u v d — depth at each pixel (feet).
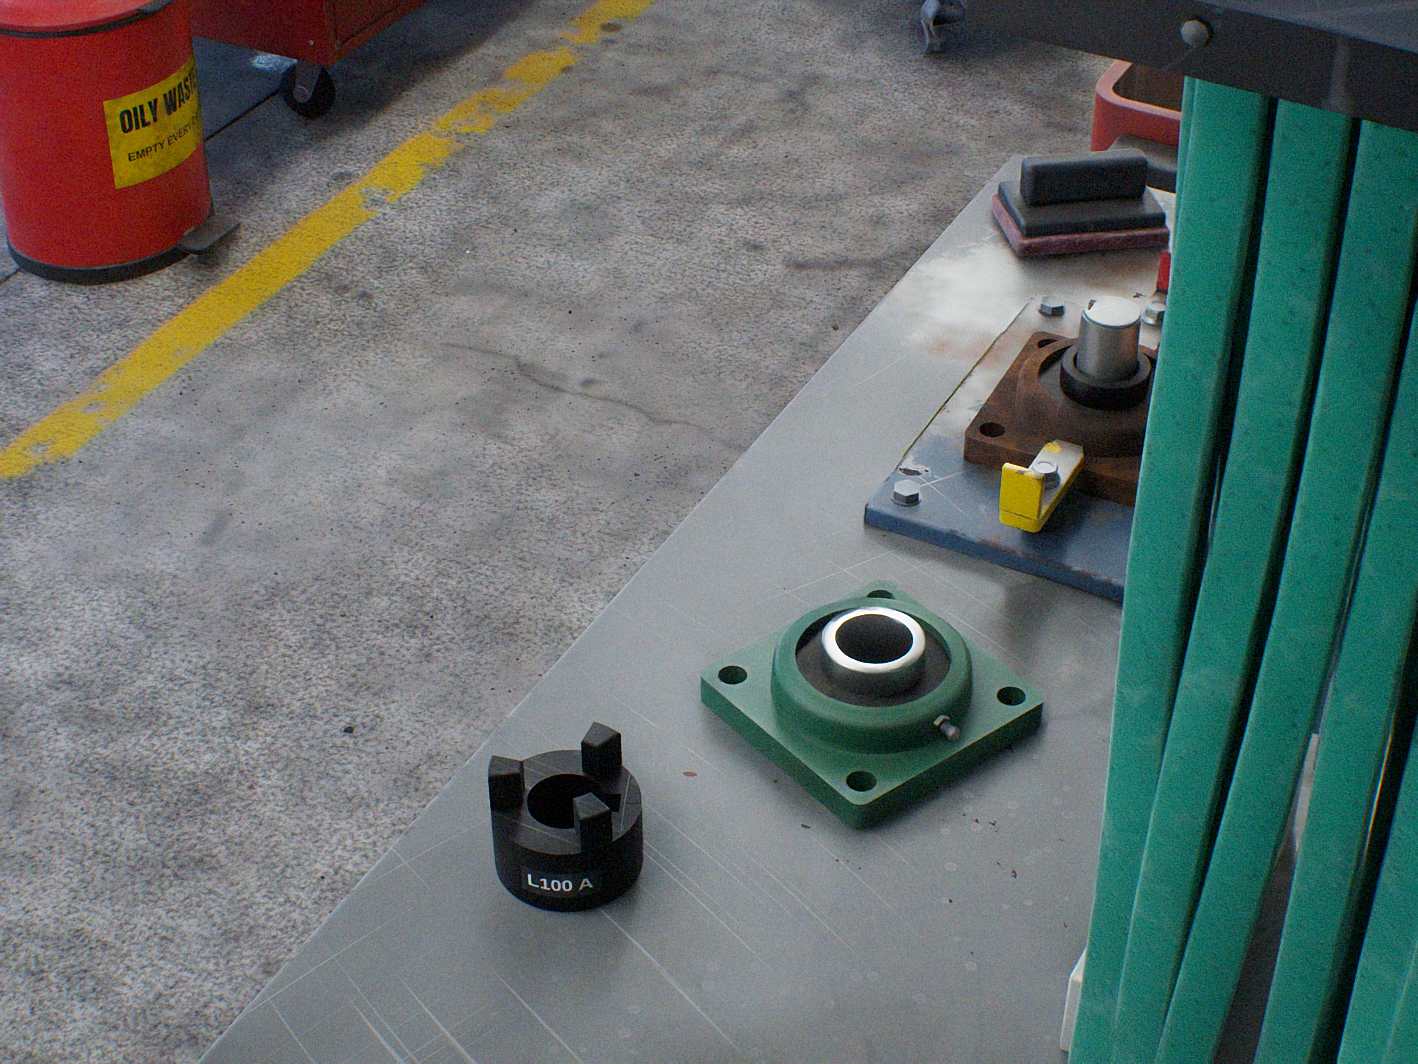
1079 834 3.409
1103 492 3.992
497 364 9.871
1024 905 3.295
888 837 3.407
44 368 9.876
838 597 3.854
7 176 10.271
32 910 7.335
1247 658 1.580
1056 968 3.198
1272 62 1.330
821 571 3.909
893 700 3.505
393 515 9.025
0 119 10.082
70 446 9.407
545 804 3.374
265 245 10.687
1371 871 1.676
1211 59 1.348
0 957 7.169
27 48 9.756
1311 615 1.523
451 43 12.392
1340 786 1.589
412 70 12.134
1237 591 1.557
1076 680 3.685
